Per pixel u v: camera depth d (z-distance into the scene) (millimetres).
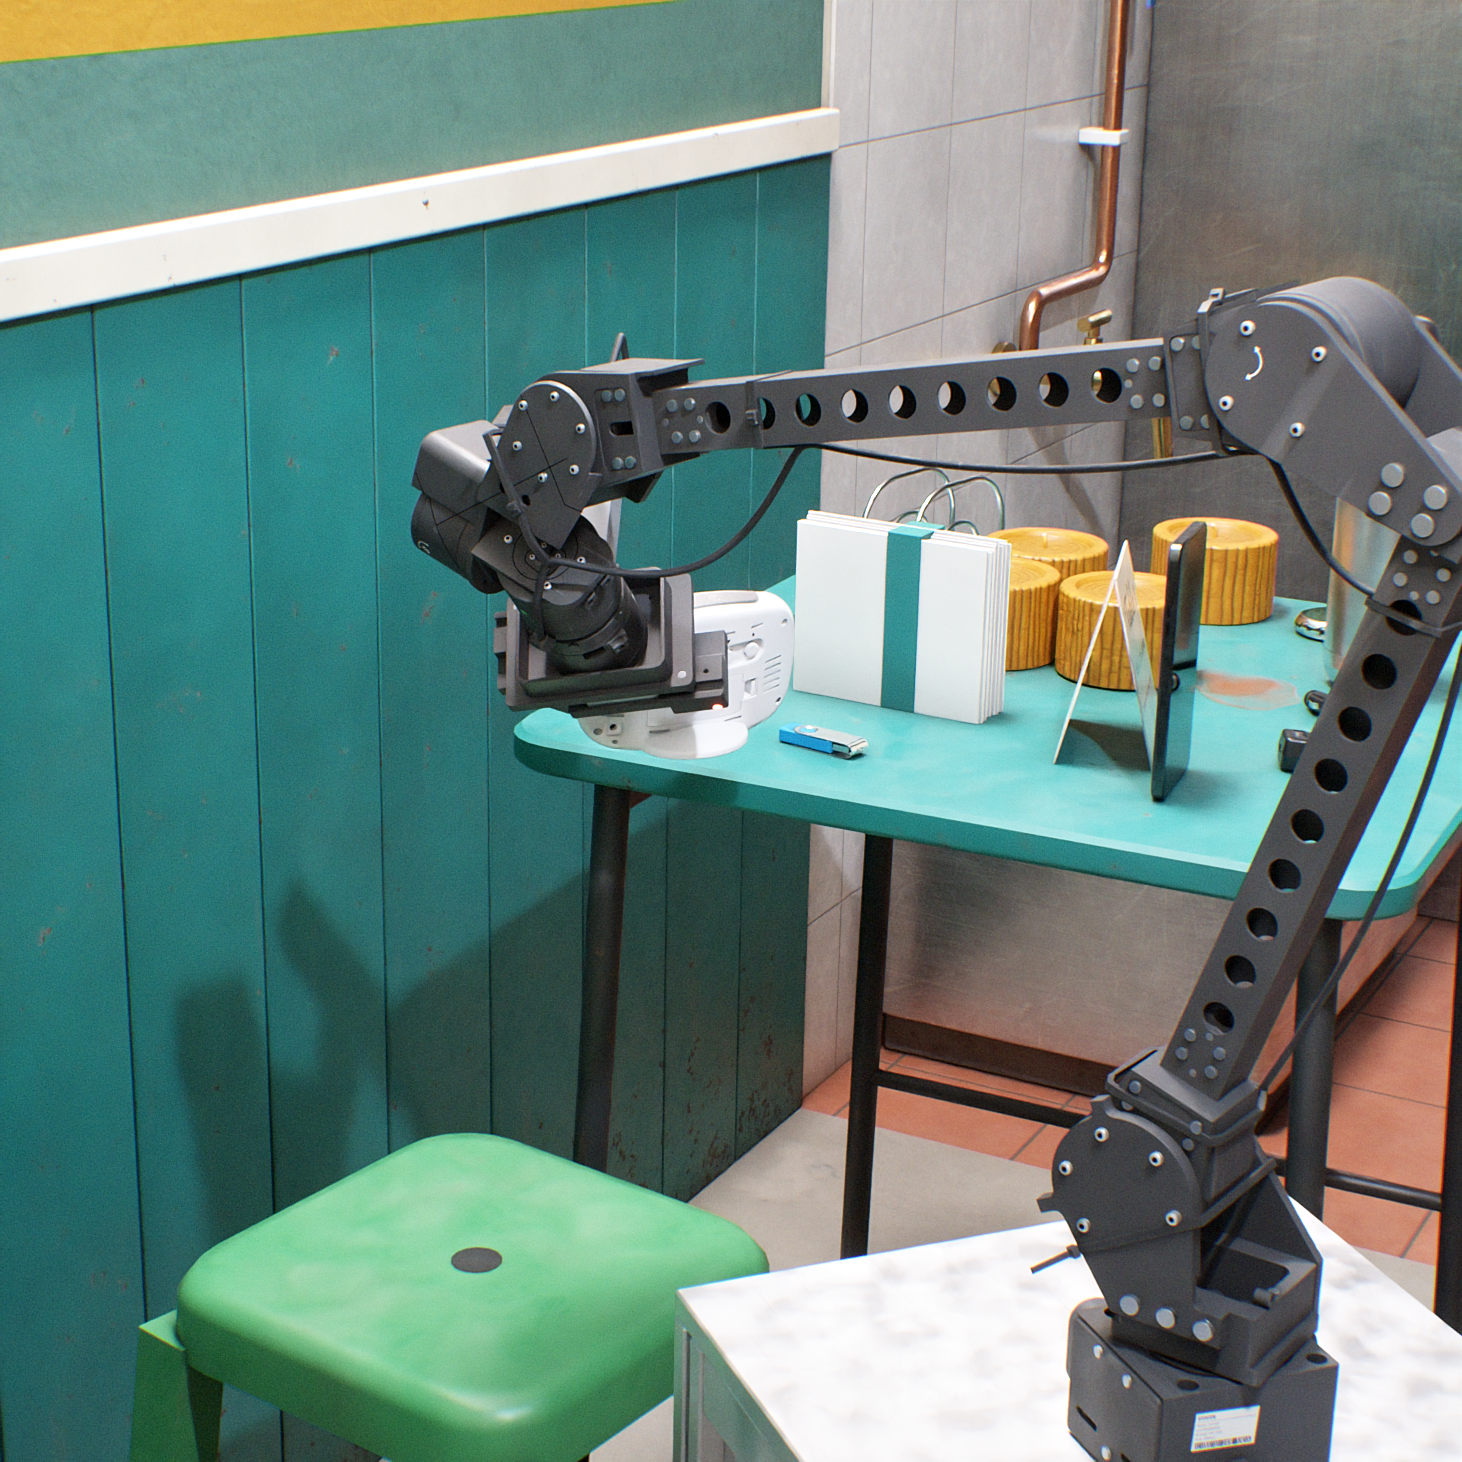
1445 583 1155
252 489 1916
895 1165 2806
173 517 1845
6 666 1725
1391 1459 1355
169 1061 1941
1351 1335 1467
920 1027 3043
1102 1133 1292
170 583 1853
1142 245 3415
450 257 2082
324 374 1967
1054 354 1238
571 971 2435
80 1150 1870
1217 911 2812
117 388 1773
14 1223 1821
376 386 2026
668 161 2331
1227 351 1159
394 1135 2221
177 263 1792
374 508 2054
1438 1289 2234
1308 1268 1328
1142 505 3508
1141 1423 1300
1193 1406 1289
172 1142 1960
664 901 2571
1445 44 3178
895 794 1720
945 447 2996
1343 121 3257
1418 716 1209
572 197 2206
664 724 1603
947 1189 2759
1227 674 1979
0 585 1708
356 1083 2158
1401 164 3238
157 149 1785
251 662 1947
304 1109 2100
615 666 1508
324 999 2099
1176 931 2840
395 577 2089
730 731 1612
